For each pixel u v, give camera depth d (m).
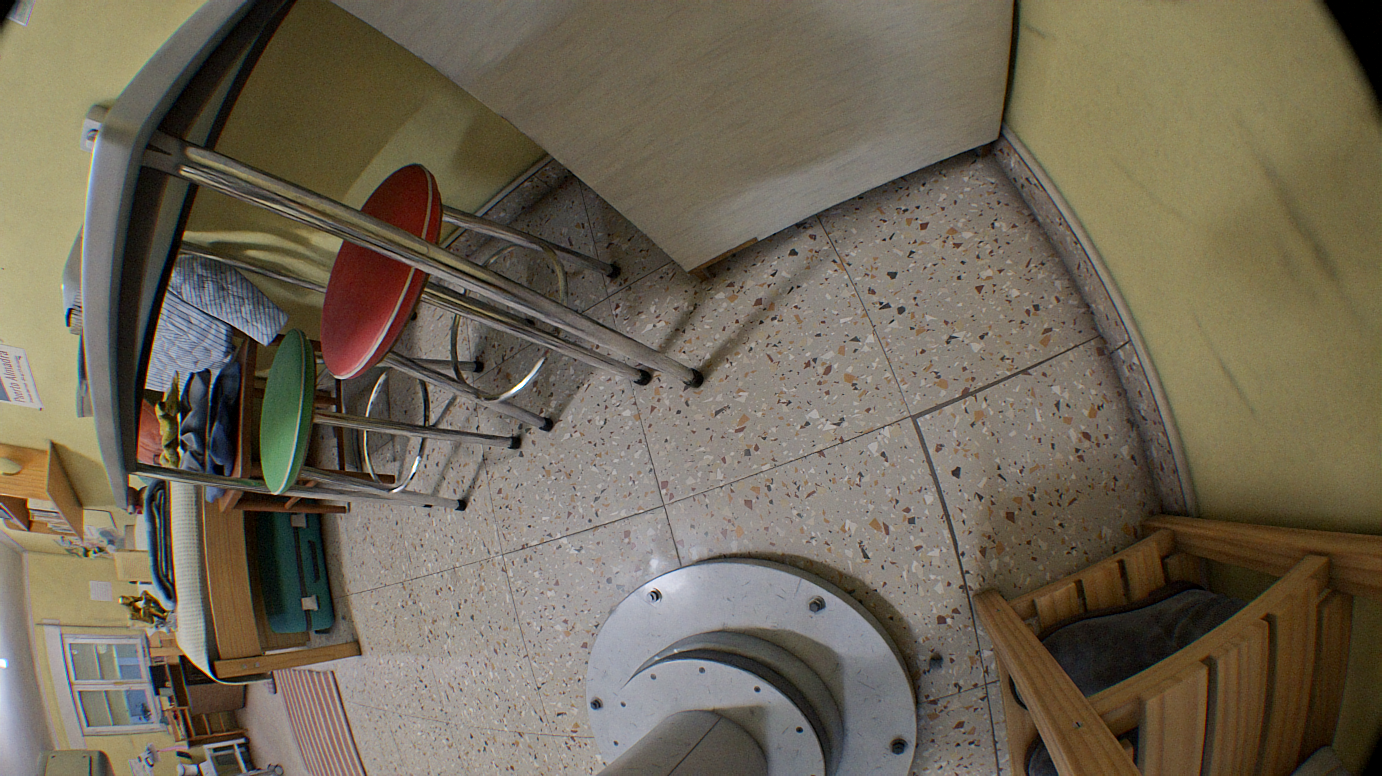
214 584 0.834
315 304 1.010
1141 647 0.251
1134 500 0.401
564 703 0.776
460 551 0.953
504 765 0.837
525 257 0.965
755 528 0.655
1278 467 0.150
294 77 0.454
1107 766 0.113
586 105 0.350
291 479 0.541
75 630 1.479
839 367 0.626
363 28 0.442
